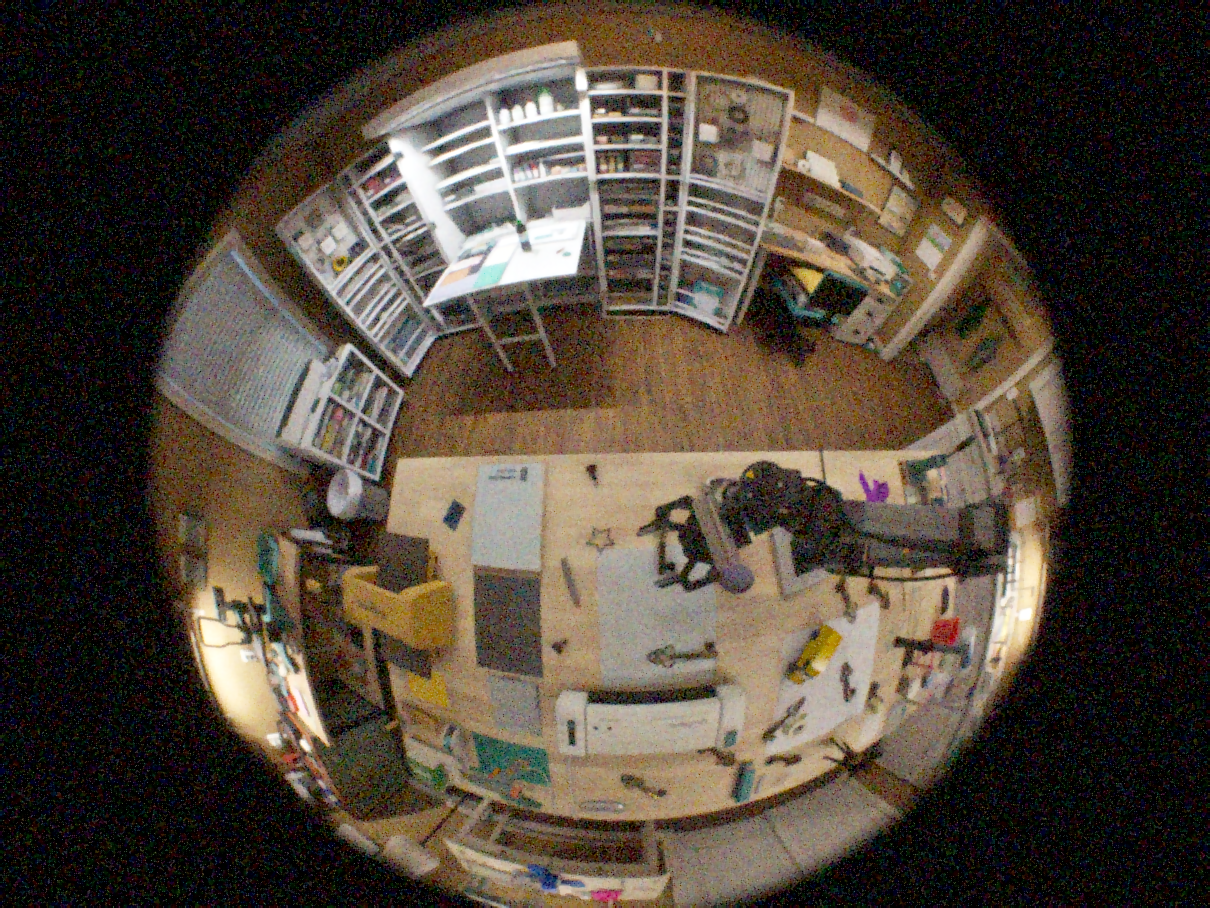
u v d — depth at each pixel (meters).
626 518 0.526
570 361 1.783
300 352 0.922
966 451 0.611
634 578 0.486
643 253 1.513
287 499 0.877
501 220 1.420
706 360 1.729
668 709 0.332
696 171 0.834
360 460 1.353
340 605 1.038
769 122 0.367
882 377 1.644
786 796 0.525
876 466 0.515
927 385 1.604
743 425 1.549
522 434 1.614
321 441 1.053
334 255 0.738
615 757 0.339
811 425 1.522
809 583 0.432
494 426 1.649
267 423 0.726
